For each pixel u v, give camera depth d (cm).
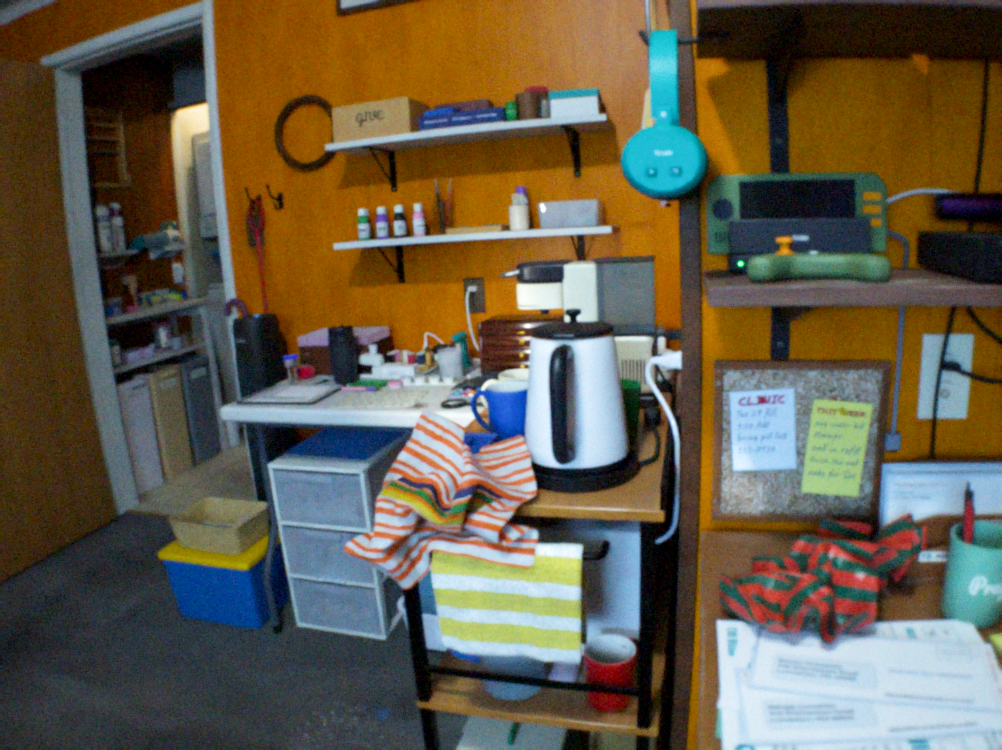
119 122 323.3
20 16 240.5
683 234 85.0
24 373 237.1
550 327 94.2
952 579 62.7
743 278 69.5
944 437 82.0
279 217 227.8
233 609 198.0
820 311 83.1
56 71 245.3
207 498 218.0
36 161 237.4
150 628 198.0
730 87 79.7
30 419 239.8
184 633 195.8
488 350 192.5
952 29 57.8
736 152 81.4
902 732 48.1
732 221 73.4
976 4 49.7
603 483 92.3
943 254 66.2
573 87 192.7
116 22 228.2
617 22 184.8
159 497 310.9
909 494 75.7
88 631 194.5
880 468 84.1
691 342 87.9
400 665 179.8
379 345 212.1
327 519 251.5
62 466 255.2
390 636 194.1
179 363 373.2
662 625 119.0
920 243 73.7
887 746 47.5
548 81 194.1
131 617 204.1
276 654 185.6
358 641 191.9
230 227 234.0
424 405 166.9
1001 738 45.2
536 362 94.1
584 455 92.3
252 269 235.4
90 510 269.1
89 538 264.8
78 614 204.4
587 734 133.7
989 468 75.8
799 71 77.0
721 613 71.0
